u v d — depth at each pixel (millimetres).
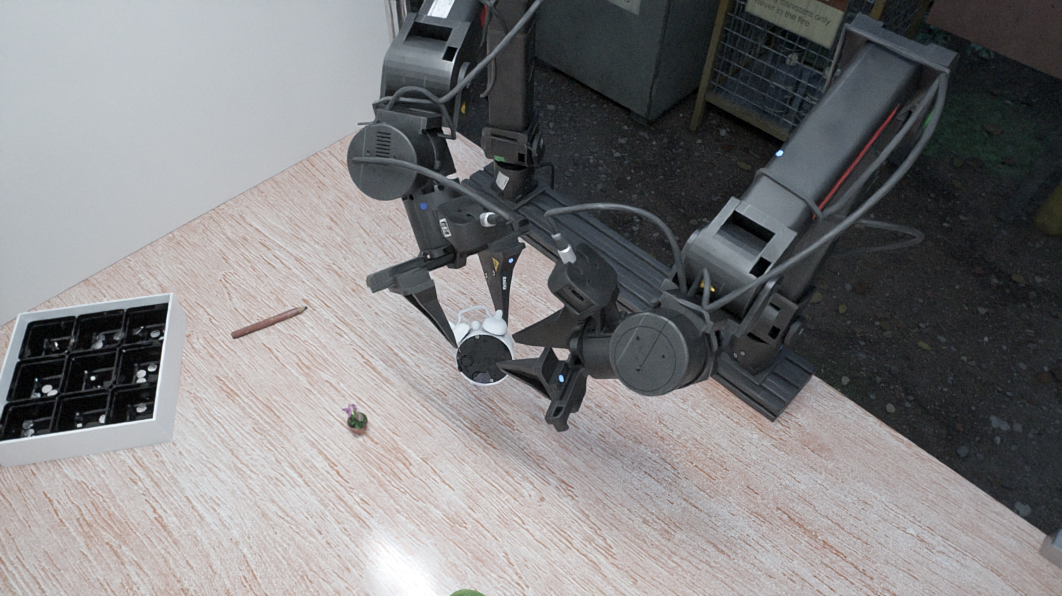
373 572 755
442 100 589
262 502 801
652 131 2572
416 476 825
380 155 569
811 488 824
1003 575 764
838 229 471
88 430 794
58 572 746
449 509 801
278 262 1026
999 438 1812
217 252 1036
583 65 2555
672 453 849
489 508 802
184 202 1047
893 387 1909
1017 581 760
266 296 986
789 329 793
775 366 887
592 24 2411
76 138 877
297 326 955
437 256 638
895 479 833
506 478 825
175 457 832
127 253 1025
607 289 575
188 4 883
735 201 547
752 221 541
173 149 984
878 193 467
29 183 866
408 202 643
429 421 870
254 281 1003
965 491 825
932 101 589
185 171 1018
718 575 760
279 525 785
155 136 953
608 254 1009
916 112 533
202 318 960
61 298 977
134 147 940
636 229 2259
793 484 827
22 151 838
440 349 937
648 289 968
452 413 877
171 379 872
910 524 799
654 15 2206
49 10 774
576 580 754
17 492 800
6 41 760
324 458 836
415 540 778
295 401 883
